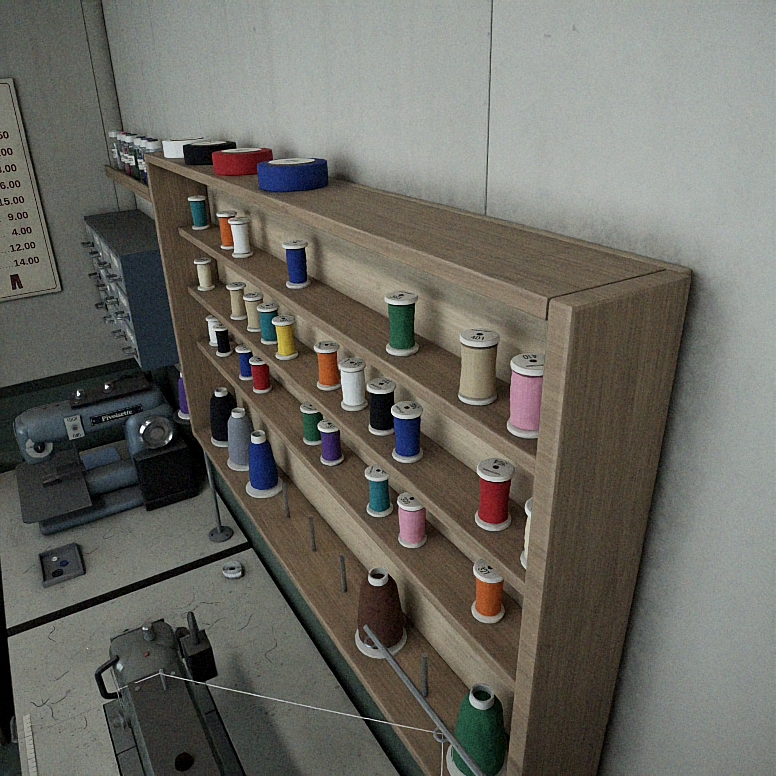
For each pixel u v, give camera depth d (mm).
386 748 1116
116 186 1814
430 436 683
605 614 464
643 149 393
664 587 466
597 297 338
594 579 437
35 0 1558
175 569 1526
